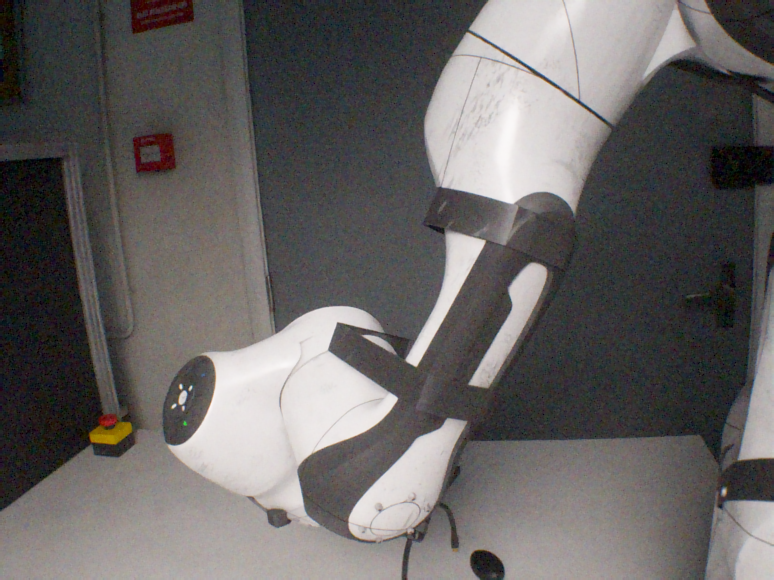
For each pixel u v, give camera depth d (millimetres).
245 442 413
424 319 1415
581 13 300
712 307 1284
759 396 333
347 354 396
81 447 1236
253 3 1335
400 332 1433
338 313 448
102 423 1206
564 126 322
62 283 1213
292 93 1363
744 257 1248
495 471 1061
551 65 310
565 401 1393
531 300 335
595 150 345
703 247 1262
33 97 1490
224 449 406
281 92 1367
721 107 1192
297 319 455
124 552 871
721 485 378
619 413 1374
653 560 761
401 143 1342
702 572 716
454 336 326
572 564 782
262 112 1385
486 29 330
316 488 355
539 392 1400
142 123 1445
